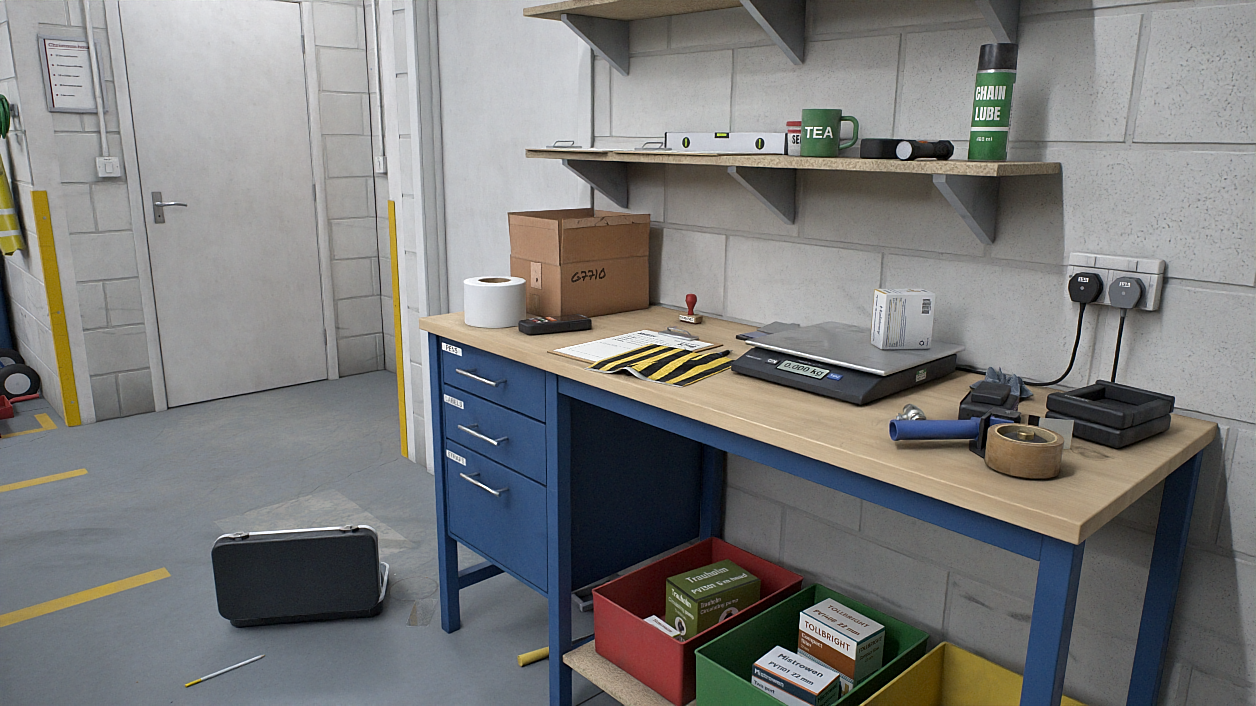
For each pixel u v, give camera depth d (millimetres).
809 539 2146
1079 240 1572
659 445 2169
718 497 2308
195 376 4403
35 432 3985
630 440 2094
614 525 2111
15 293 4666
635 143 2384
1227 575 1480
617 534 2125
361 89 4710
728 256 2204
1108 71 1495
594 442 2013
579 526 2030
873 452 1291
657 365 1704
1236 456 1443
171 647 2332
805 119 1764
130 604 2542
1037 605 1135
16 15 3641
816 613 1876
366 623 2457
